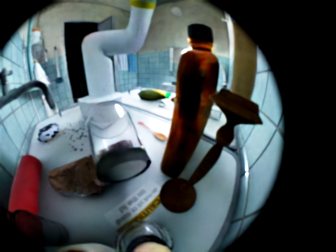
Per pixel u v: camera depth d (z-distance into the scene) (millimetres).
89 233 66
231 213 53
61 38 651
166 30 917
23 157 100
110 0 492
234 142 181
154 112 343
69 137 238
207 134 220
